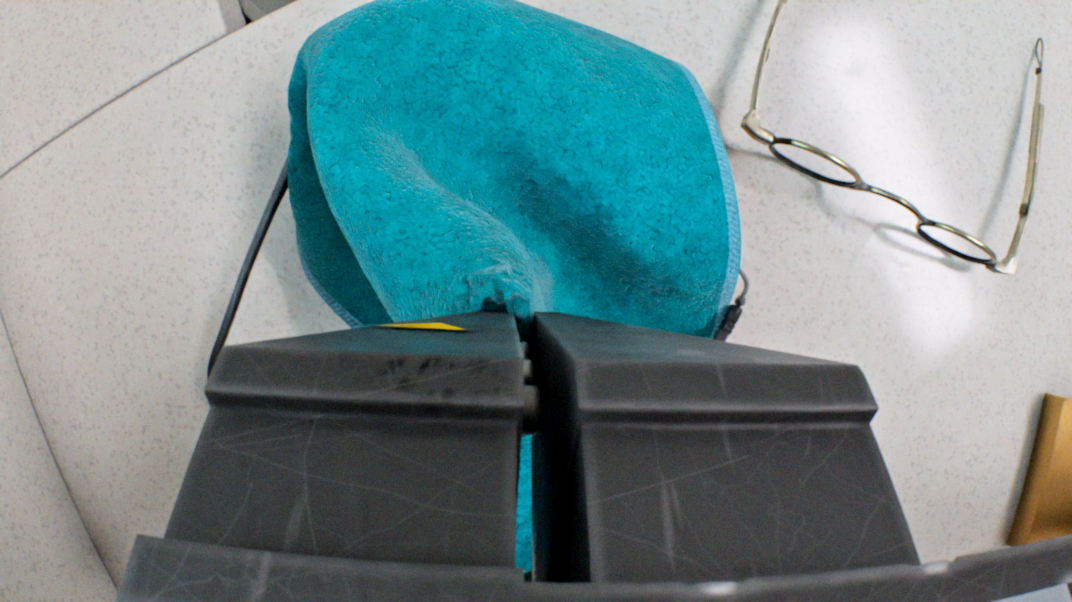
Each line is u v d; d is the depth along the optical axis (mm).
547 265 203
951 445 223
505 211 194
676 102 186
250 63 213
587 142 174
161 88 213
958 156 216
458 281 139
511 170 185
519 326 132
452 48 167
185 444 221
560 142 174
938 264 219
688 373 54
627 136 178
